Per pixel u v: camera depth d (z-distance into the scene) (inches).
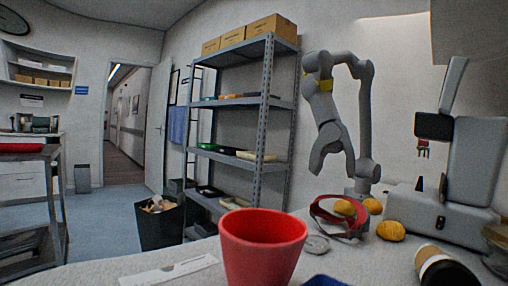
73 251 53.65
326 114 20.32
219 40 67.56
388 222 16.95
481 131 13.05
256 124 70.68
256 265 8.40
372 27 41.80
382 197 30.69
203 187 83.06
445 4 15.70
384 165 42.37
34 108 86.80
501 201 23.91
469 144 13.69
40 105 88.42
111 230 75.55
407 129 38.38
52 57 87.70
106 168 175.36
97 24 102.10
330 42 50.65
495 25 17.87
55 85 86.35
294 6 58.06
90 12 92.25
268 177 67.09
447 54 24.21
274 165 55.60
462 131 14.09
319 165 20.09
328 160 52.53
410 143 37.98
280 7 62.06
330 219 20.56
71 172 107.29
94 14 94.97
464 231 13.14
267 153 67.32
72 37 93.57
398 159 40.02
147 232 57.98
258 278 8.59
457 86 13.61
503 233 10.34
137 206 61.84
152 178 132.91
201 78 90.53
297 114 59.10
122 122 277.17
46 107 90.83
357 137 46.98
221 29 85.69
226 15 83.37
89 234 67.11
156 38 135.02
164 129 120.00
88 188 107.84
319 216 20.76
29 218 65.48
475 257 12.32
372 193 32.96
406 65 37.17
